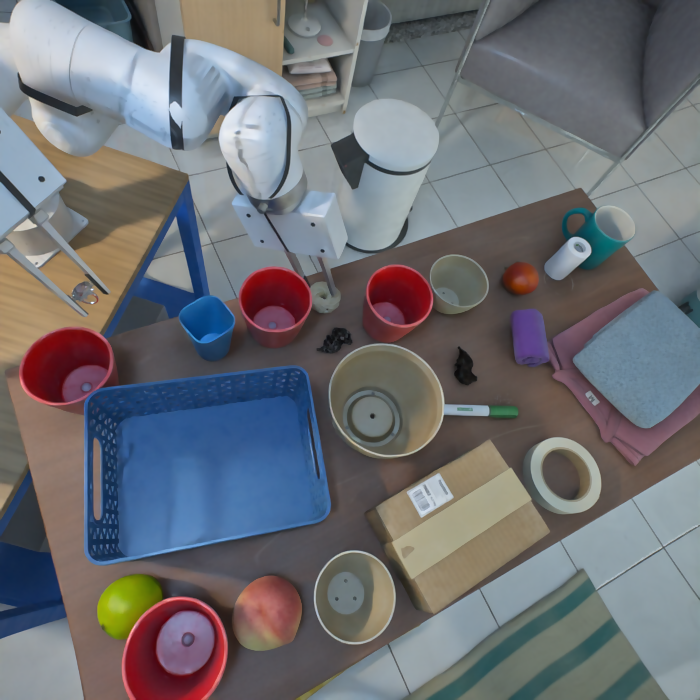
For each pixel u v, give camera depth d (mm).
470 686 1275
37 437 666
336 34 1780
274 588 578
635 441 792
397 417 753
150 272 1602
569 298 901
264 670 602
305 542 666
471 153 2049
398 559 620
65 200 920
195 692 529
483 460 679
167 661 585
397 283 785
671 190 2150
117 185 951
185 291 1447
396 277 774
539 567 1428
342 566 645
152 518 643
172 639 593
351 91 2080
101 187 944
